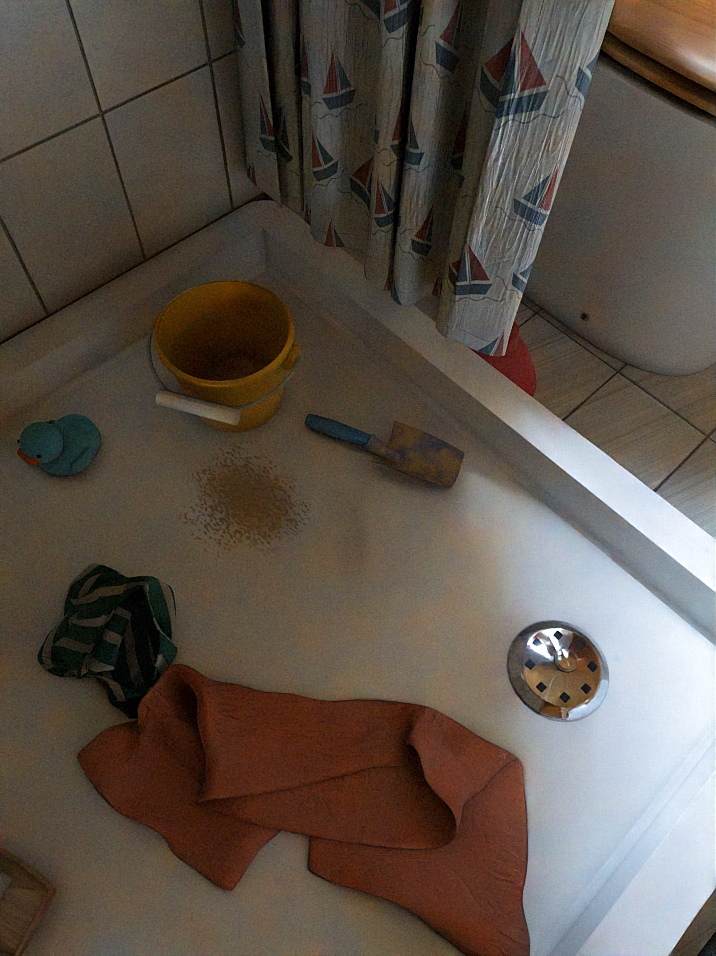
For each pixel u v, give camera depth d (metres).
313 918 0.626
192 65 0.797
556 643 0.739
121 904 0.627
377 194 0.753
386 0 0.597
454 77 0.630
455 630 0.758
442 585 0.783
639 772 0.692
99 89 0.741
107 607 0.703
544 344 1.088
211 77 0.827
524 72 0.544
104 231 0.857
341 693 0.722
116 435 0.868
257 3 0.712
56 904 0.626
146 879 0.637
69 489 0.830
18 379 0.844
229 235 0.959
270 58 0.776
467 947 0.607
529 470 0.836
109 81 0.743
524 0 0.502
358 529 0.814
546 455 0.799
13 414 0.870
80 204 0.811
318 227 0.874
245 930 0.620
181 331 0.847
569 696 0.712
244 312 0.867
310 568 0.789
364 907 0.631
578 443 0.807
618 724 0.714
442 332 0.814
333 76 0.712
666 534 0.753
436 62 0.604
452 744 0.682
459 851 0.650
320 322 0.966
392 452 0.850
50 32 0.672
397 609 0.768
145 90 0.777
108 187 0.822
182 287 0.935
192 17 0.761
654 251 0.885
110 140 0.788
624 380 1.057
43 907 0.588
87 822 0.659
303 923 0.624
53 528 0.805
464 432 0.881
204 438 0.869
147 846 0.650
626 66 0.721
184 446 0.863
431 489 0.842
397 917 0.628
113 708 0.709
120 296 0.900
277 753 0.681
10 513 0.813
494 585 0.784
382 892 0.617
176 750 0.679
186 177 0.891
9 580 0.773
